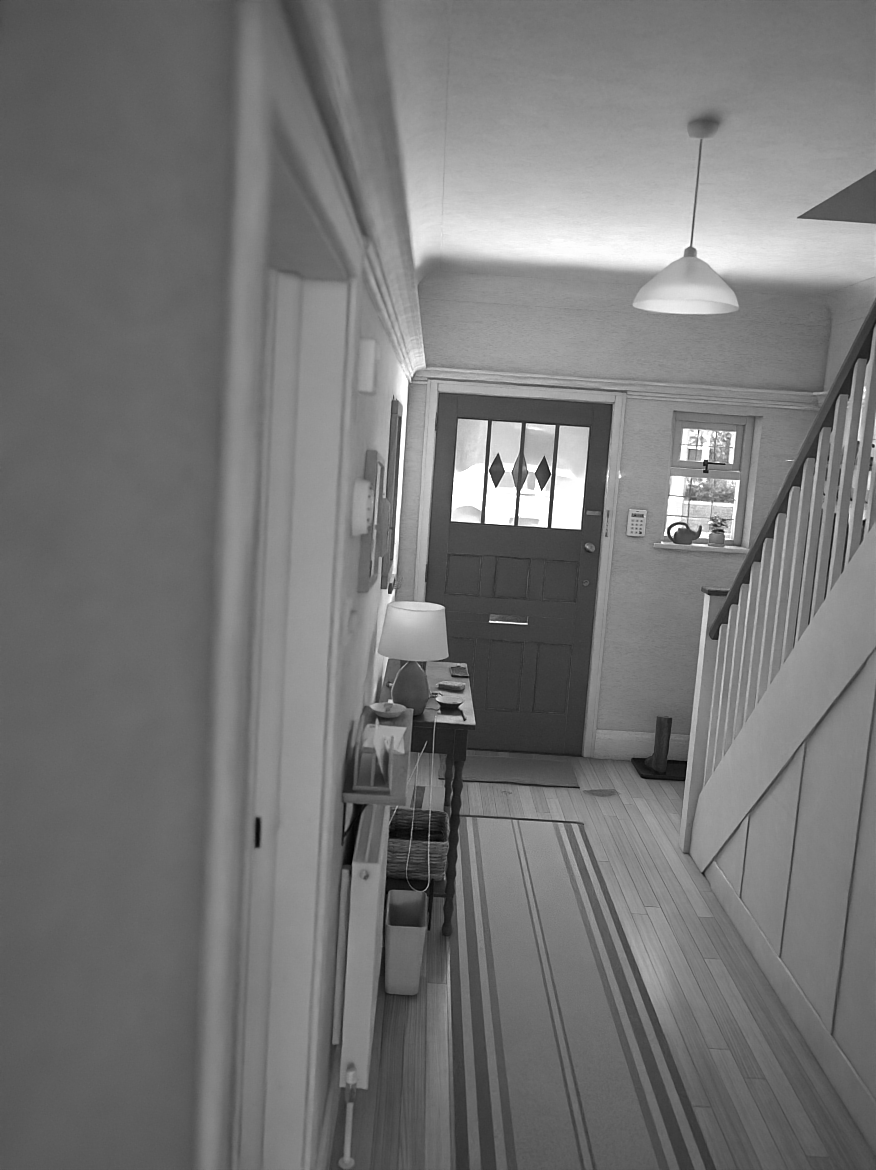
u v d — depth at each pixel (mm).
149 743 621
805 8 2051
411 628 3558
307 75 999
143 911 633
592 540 5887
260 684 1835
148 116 536
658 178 3388
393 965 3316
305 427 1760
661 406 5779
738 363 5747
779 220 3863
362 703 3046
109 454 508
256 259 769
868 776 2923
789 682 3564
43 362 415
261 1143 1960
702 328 5720
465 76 2561
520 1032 3164
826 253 4406
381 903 2814
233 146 749
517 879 4276
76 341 452
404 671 3656
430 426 5776
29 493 410
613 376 5756
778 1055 3142
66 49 418
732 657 4333
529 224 4225
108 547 516
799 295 5554
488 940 3735
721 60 2348
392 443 3705
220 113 700
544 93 2646
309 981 1902
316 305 1731
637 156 3153
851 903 2979
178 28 582
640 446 5810
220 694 803
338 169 1294
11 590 398
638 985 3490
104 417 497
